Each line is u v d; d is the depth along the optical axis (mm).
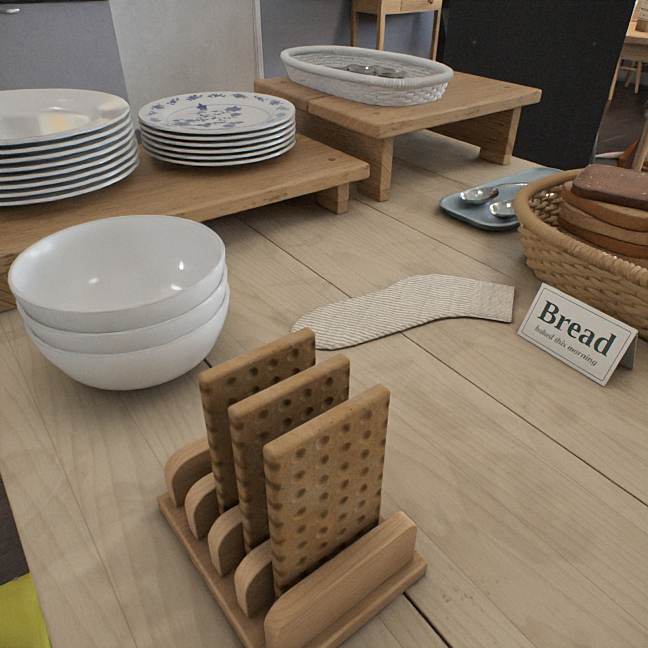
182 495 325
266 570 265
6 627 668
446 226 680
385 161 713
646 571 310
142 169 659
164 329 370
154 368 385
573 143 1449
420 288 550
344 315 511
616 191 532
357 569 263
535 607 293
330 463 234
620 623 287
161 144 634
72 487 355
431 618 288
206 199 585
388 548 274
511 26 1325
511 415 410
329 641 267
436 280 563
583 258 484
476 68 1385
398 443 386
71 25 2250
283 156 702
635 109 4207
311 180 640
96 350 366
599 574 309
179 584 302
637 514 341
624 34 1302
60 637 280
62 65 2294
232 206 594
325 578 257
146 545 321
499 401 423
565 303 460
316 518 248
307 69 788
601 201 536
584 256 482
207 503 300
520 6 1300
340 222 689
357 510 268
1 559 1165
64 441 387
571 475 364
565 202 569
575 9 1288
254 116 699
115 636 280
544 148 1466
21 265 404
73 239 449
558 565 313
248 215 705
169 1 2952
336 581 256
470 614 290
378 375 447
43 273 427
